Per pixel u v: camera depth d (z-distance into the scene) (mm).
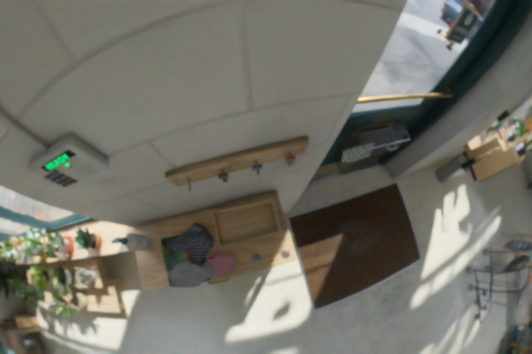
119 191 467
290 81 293
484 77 543
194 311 1419
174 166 445
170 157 403
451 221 1631
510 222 1542
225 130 375
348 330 1348
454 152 1652
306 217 1685
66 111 178
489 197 1703
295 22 190
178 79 228
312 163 694
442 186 1768
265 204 849
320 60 260
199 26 166
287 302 1458
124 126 266
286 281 1517
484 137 1357
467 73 611
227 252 790
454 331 1169
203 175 503
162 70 204
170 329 1345
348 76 305
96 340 1184
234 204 855
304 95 335
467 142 1347
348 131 1084
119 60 162
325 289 1485
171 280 739
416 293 1413
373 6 167
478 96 642
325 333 1351
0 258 780
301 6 168
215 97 284
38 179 256
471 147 1352
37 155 204
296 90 317
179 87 242
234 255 782
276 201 859
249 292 1487
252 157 484
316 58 255
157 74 207
